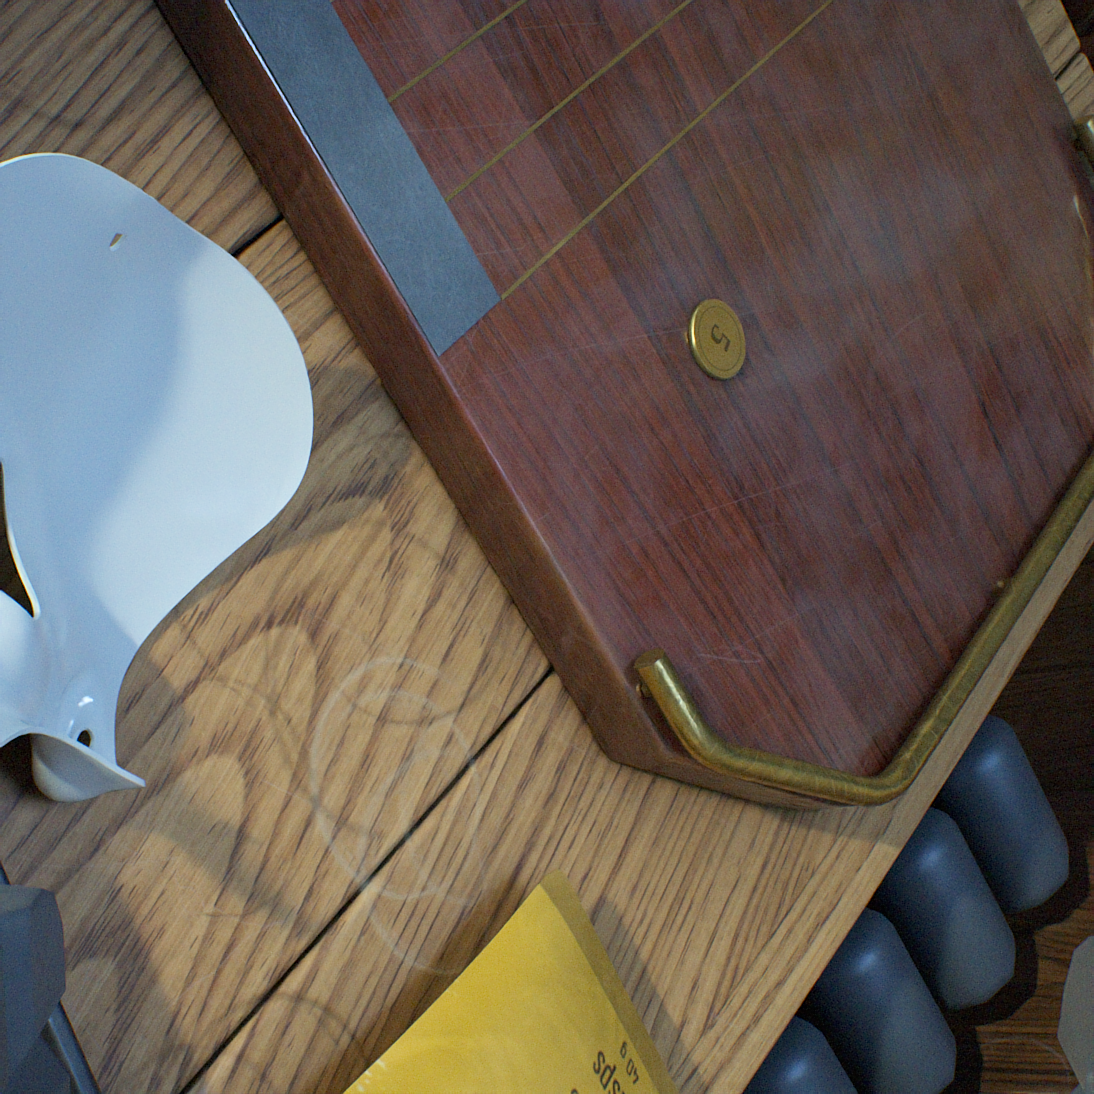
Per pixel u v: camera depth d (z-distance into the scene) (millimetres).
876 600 704
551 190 616
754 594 659
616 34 646
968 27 795
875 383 719
